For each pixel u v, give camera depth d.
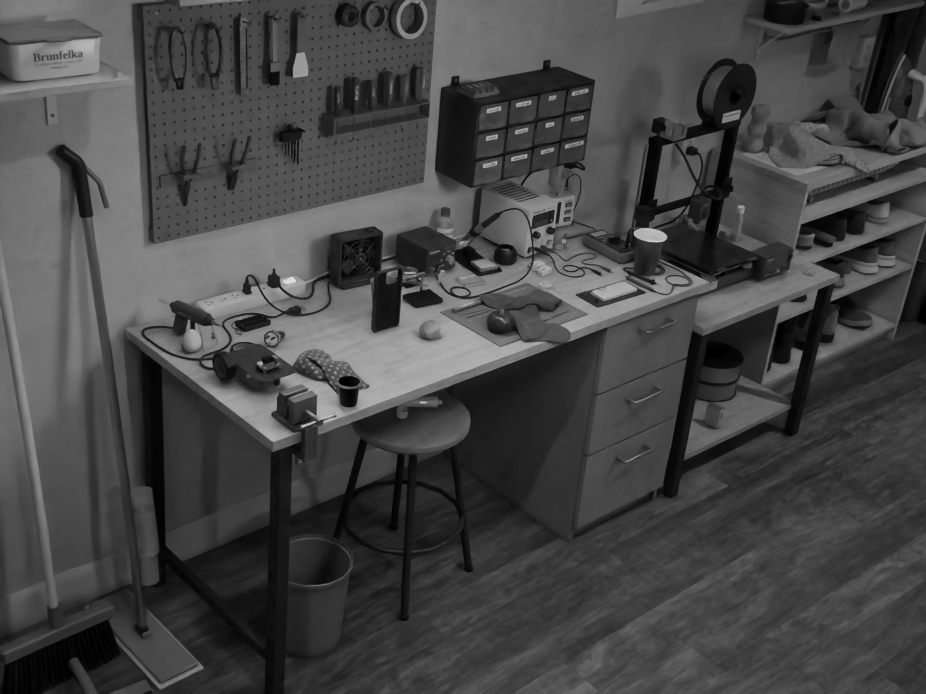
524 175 3.913
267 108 3.130
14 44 2.513
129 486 3.148
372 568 3.626
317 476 3.824
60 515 3.252
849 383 4.858
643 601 3.606
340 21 3.151
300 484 3.786
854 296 5.283
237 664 3.252
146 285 3.135
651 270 3.660
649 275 3.668
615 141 4.148
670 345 3.706
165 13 2.848
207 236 3.197
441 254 3.536
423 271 3.524
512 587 3.606
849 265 4.914
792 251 4.141
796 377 4.387
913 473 4.337
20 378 2.875
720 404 4.386
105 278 3.050
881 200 5.081
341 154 3.347
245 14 2.984
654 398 3.767
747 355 4.635
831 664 3.457
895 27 4.941
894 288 5.140
